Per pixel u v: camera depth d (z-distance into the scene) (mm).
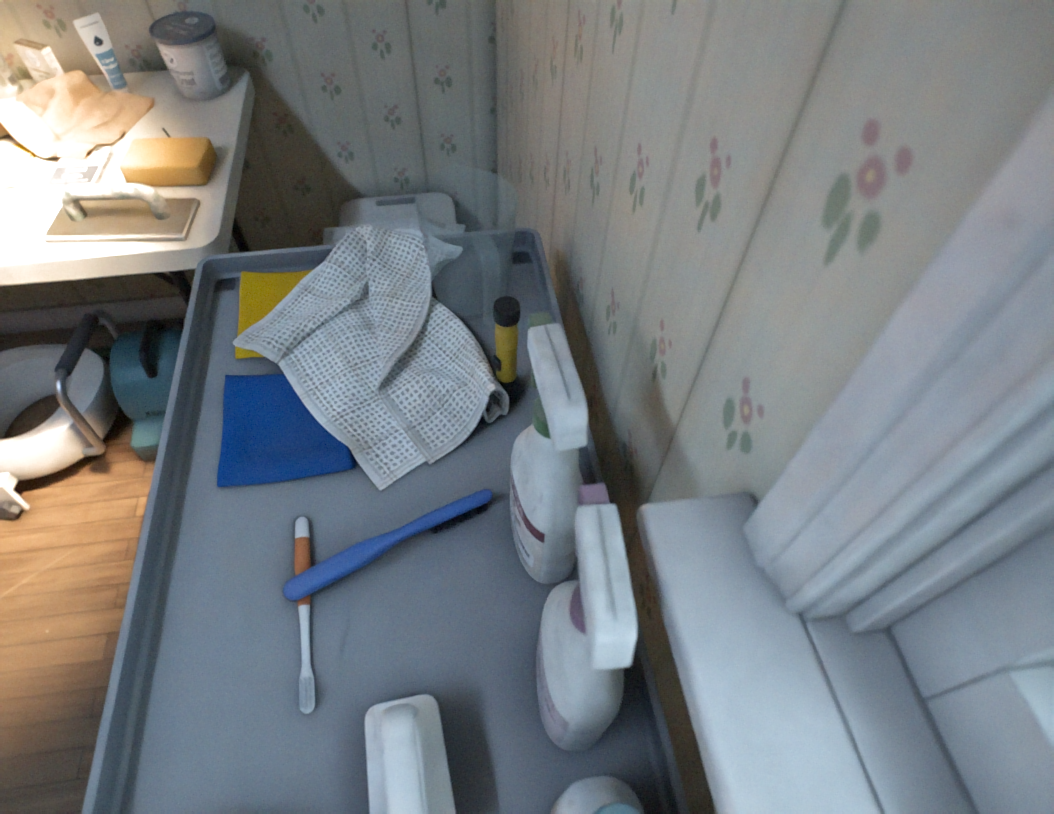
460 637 591
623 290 647
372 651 583
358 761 531
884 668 342
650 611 680
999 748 286
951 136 224
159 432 1611
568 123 810
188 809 511
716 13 386
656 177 518
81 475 1640
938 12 224
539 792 519
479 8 1384
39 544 1529
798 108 313
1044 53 188
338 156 1617
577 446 439
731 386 422
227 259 853
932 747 320
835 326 303
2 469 1506
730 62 376
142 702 558
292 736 542
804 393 336
